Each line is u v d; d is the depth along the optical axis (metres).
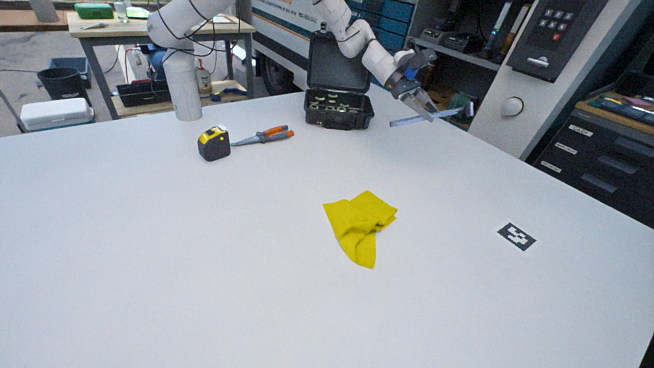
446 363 0.461
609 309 0.571
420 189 0.817
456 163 0.950
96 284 0.503
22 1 4.774
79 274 0.514
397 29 1.666
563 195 0.869
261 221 0.659
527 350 0.491
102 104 2.754
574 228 0.754
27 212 0.609
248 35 2.231
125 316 0.466
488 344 0.492
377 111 1.216
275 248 0.603
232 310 0.492
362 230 0.641
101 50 3.951
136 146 0.837
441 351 0.475
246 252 0.588
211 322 0.473
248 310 0.495
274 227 0.648
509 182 0.894
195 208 0.669
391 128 1.103
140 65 3.661
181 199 0.687
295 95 1.259
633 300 0.594
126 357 0.421
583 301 0.580
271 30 2.585
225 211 0.671
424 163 0.929
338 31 0.778
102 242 0.571
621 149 1.097
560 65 0.964
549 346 0.500
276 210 0.691
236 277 0.541
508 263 0.637
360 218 0.662
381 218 0.696
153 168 0.767
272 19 2.508
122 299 0.487
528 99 1.121
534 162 1.395
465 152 1.015
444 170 0.909
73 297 0.481
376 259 0.608
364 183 0.812
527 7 1.213
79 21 1.824
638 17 1.490
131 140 0.858
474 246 0.667
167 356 0.428
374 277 0.573
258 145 0.910
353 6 1.886
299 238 0.631
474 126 1.330
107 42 1.773
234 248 0.592
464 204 0.785
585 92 1.807
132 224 0.613
